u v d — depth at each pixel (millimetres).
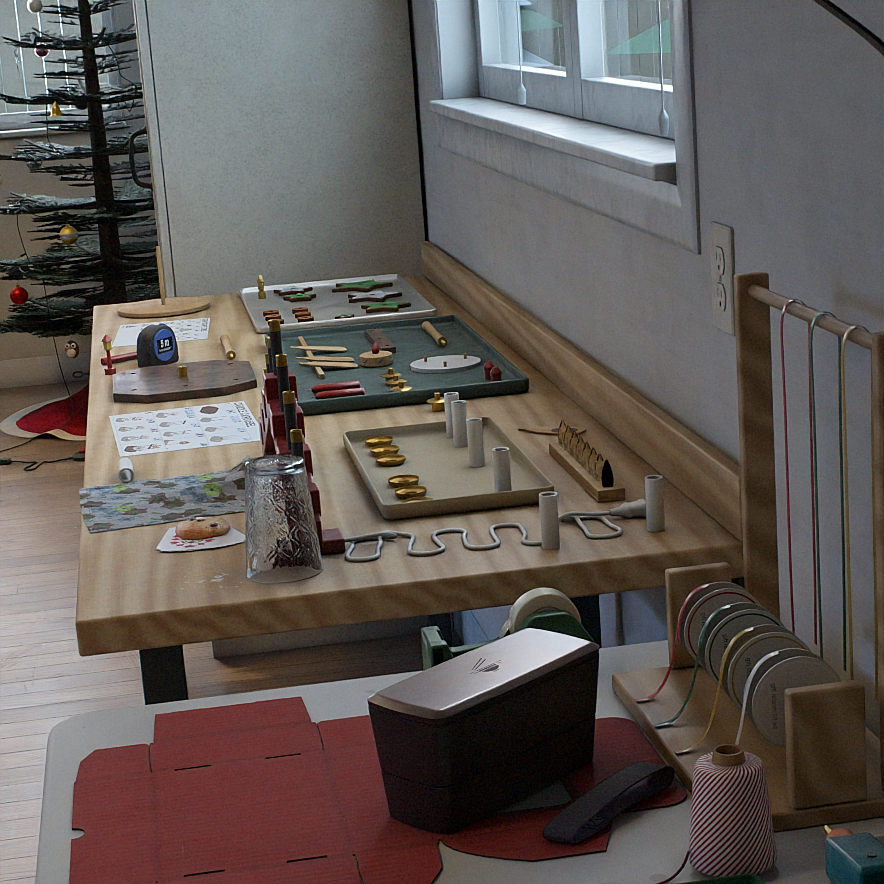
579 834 1482
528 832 1497
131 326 3662
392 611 1960
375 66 3999
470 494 2262
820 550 1850
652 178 2192
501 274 3327
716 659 1638
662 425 2269
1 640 4440
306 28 3960
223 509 2286
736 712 1670
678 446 2209
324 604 1947
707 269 2120
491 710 1507
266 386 2222
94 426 2803
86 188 7372
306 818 1551
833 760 1464
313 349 3203
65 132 7287
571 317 2818
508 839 1487
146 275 6573
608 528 2097
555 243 2873
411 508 2186
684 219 2161
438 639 1802
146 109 4359
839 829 1203
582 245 2700
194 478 2446
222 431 2706
